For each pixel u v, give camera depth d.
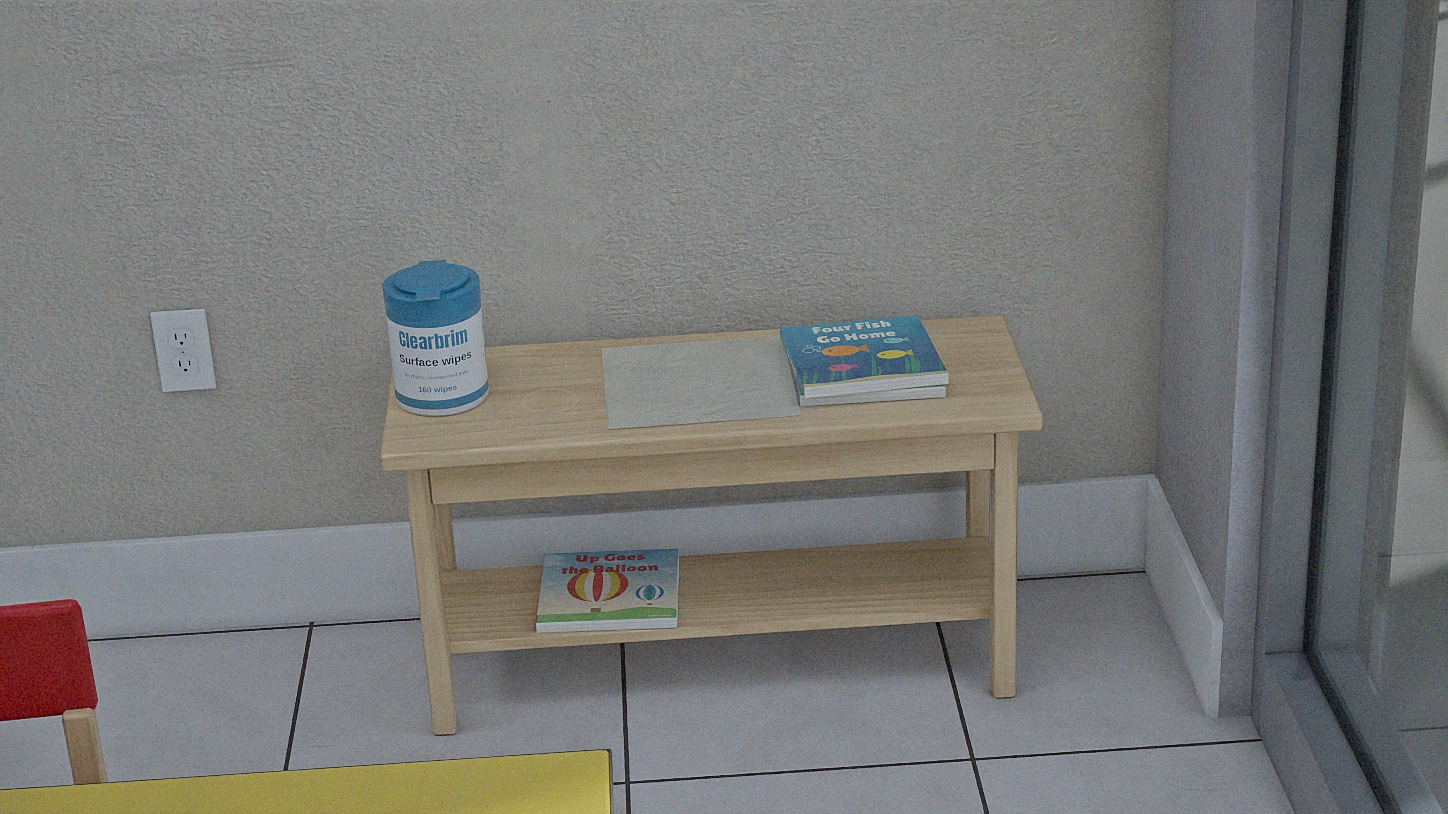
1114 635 3.339
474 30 3.118
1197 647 3.182
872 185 3.239
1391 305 2.913
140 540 3.399
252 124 3.155
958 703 3.206
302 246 3.231
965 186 3.247
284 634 3.432
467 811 2.169
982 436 3.042
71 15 3.080
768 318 3.313
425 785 2.207
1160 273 3.317
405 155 3.185
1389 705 3.159
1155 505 3.391
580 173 3.209
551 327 3.301
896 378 3.039
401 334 3.027
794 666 3.303
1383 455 3.000
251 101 3.142
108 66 3.111
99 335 3.269
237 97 3.138
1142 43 3.175
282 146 3.170
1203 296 3.087
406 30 3.113
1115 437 3.421
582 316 3.297
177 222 3.207
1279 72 2.779
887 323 3.184
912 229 3.269
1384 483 3.017
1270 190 2.840
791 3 3.126
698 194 3.231
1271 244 2.870
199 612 3.443
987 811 2.993
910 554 3.316
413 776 2.221
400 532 3.407
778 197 3.239
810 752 3.121
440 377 3.040
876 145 3.215
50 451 3.339
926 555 3.312
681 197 3.231
